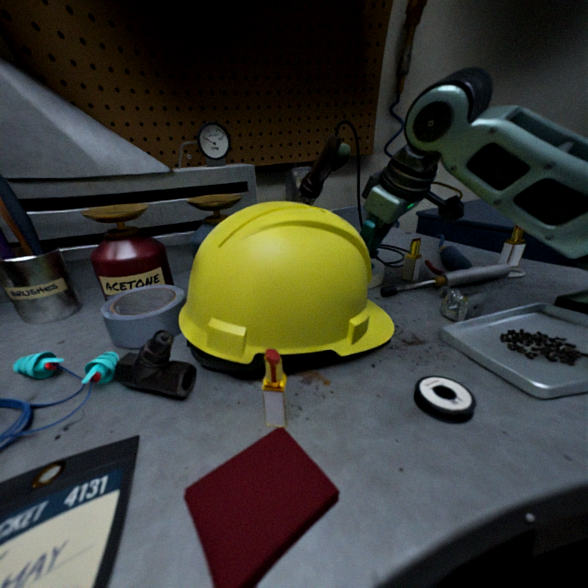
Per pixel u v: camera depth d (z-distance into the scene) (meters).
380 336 0.380
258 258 0.297
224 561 0.188
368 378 0.333
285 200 0.839
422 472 0.240
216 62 0.636
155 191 0.640
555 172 0.321
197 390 0.333
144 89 0.608
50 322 0.495
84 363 0.391
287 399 0.283
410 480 0.235
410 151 0.382
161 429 0.290
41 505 0.242
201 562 0.201
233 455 0.261
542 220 0.356
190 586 0.194
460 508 0.221
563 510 0.247
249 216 0.326
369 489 0.231
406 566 0.197
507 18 0.897
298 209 0.342
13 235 0.526
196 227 0.666
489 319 0.406
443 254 0.605
